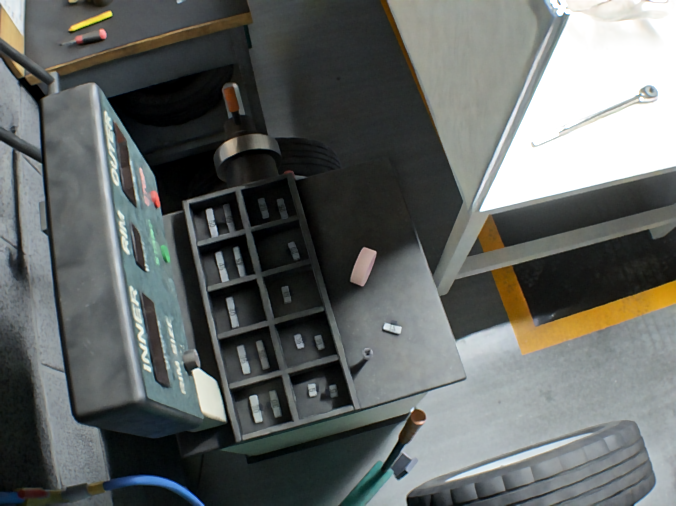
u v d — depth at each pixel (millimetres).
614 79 1432
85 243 620
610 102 1407
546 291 2003
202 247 1164
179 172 1921
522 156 1355
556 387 1890
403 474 1444
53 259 616
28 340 1031
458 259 1647
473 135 1157
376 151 2194
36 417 973
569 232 1836
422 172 2162
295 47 2365
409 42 1430
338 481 1803
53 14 1318
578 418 1854
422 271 1170
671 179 2146
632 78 1433
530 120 1389
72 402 564
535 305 1987
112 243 622
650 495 1758
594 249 2053
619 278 2014
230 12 1300
